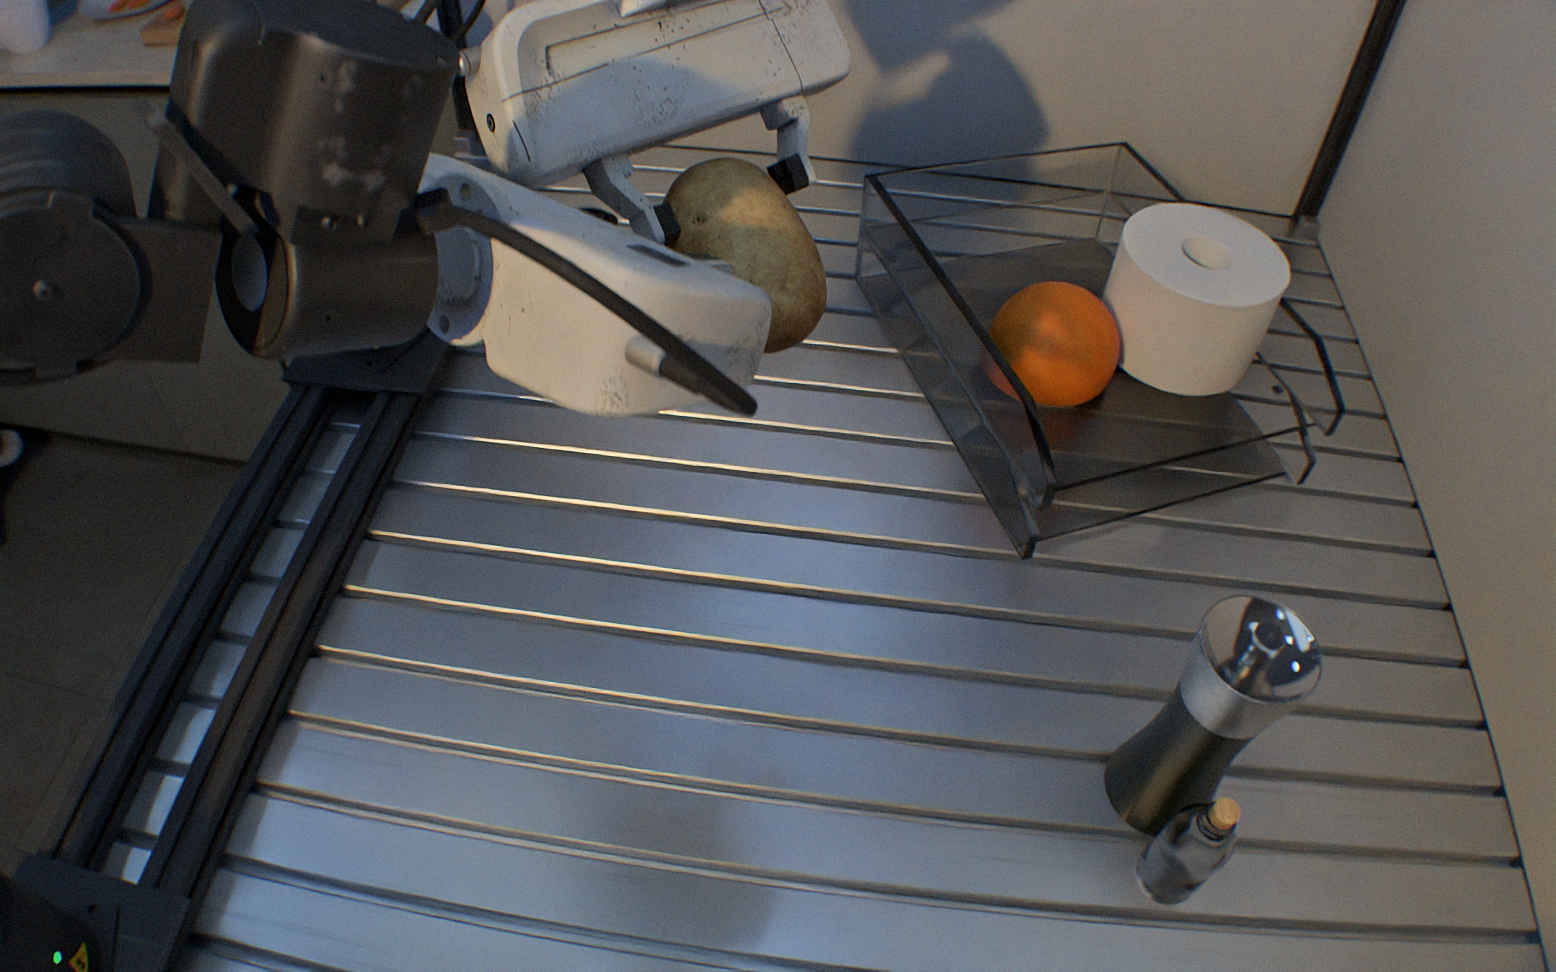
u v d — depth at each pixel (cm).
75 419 185.7
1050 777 62.7
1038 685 68.3
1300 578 72.8
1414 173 81.3
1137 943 55.6
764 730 64.9
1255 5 88.1
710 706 66.1
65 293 24.7
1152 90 96.9
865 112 104.3
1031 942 55.9
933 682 67.3
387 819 61.7
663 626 70.0
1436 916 55.6
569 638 69.3
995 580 72.7
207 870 56.7
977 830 60.5
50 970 45.4
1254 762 63.0
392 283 30.9
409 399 80.2
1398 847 58.7
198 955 54.2
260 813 60.3
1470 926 55.0
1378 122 88.4
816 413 83.5
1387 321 85.4
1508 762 61.0
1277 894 57.2
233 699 62.2
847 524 76.0
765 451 80.7
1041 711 65.8
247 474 74.8
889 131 105.6
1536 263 63.2
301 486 78.0
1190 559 74.0
